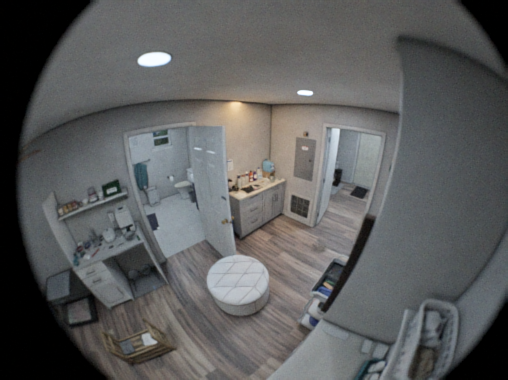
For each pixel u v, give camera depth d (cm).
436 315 22.3
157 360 56.5
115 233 131.2
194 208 373.4
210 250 251.1
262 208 303.4
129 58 32.9
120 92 69.5
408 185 38.8
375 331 54.9
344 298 65.7
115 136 119.3
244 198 254.4
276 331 130.8
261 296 146.6
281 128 311.2
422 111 29.9
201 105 200.5
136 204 160.9
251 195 265.4
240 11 26.0
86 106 56.1
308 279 206.6
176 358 71.2
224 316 143.8
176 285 171.5
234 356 94.6
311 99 206.0
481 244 18.1
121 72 41.2
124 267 146.7
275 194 324.2
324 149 266.2
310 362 50.2
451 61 15.5
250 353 101.0
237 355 96.5
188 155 440.3
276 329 133.4
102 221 119.6
